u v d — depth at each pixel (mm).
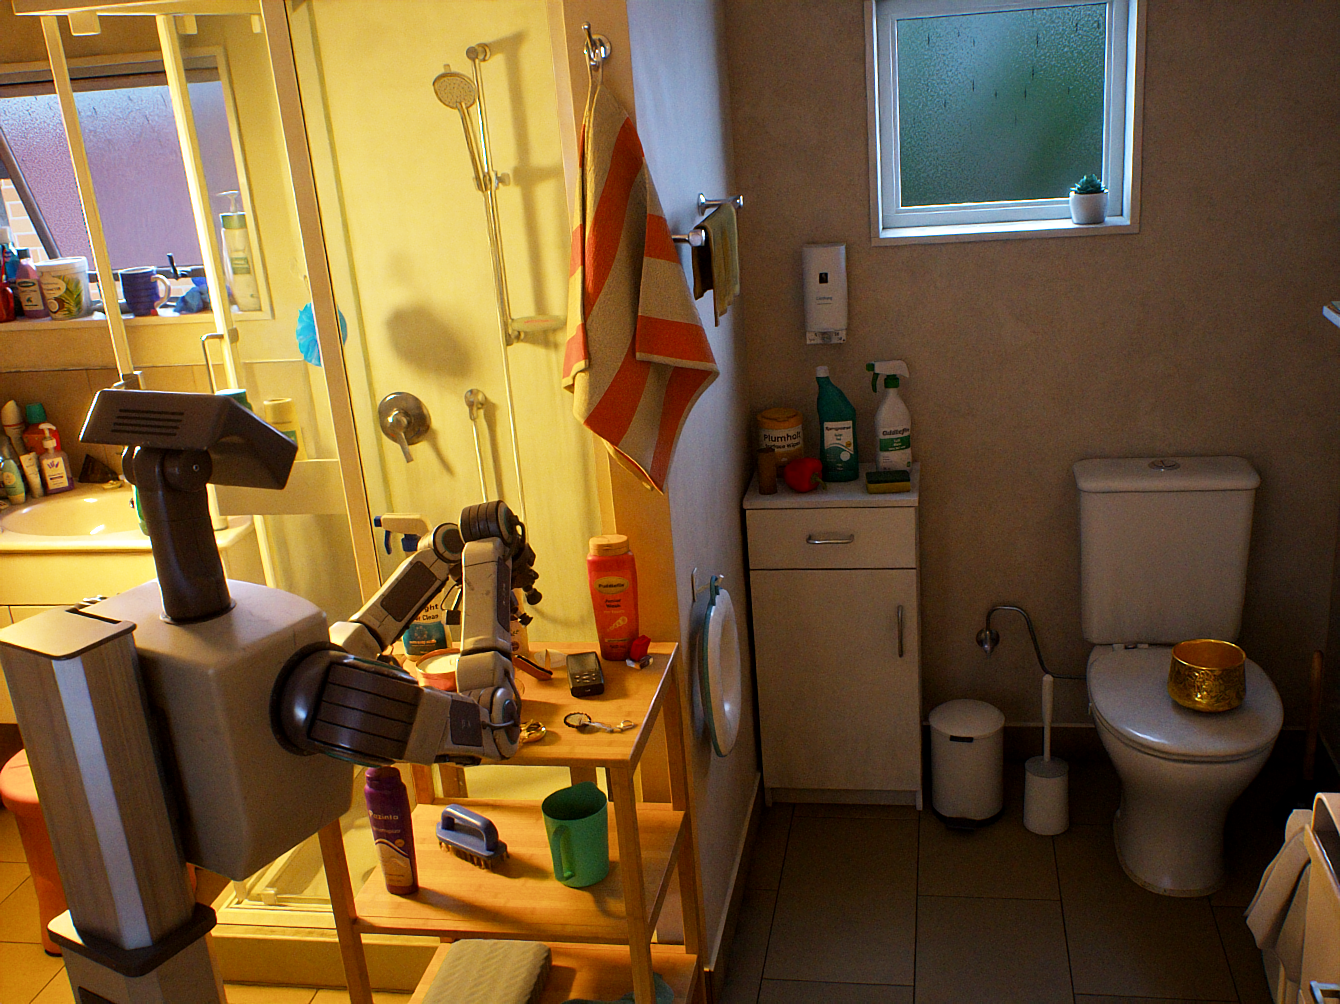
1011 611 3346
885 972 2734
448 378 3378
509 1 3041
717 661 2458
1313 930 1722
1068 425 3164
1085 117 3070
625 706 2161
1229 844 3056
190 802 1486
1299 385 3045
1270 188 2915
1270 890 2171
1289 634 3247
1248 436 3103
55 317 3508
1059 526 3251
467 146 3013
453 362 3362
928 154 3155
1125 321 3061
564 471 3412
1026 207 3133
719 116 2888
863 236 3094
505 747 1742
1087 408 3143
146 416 1451
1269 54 2826
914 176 3177
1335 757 3175
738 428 3094
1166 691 2826
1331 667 3199
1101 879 2970
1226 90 2863
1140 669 2928
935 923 2870
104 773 1385
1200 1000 2589
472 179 3064
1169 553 3047
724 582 2875
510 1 3041
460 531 1925
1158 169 2939
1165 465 3042
